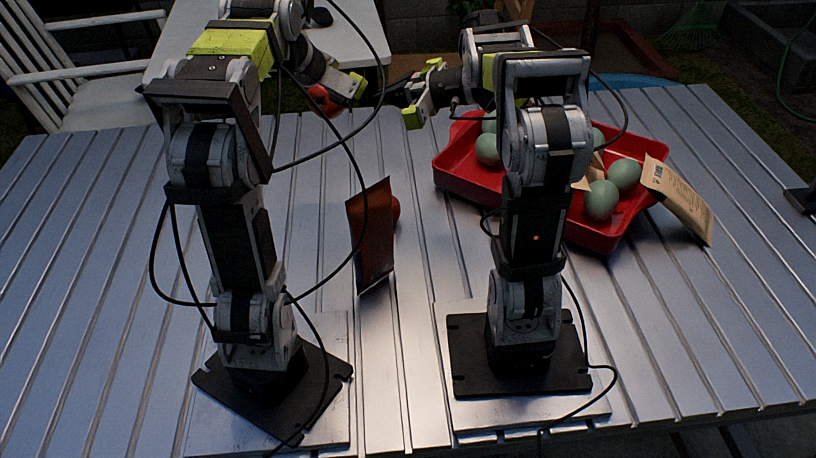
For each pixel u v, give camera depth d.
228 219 0.542
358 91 0.753
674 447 1.413
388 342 0.762
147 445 0.658
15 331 0.793
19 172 1.089
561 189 0.544
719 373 0.709
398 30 3.094
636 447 1.417
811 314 0.773
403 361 0.740
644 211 0.958
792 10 3.154
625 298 0.808
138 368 0.740
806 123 2.528
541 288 0.610
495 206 0.934
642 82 2.485
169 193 0.488
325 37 1.669
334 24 1.740
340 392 0.694
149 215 0.977
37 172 1.086
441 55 2.146
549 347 0.658
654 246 0.885
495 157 1.001
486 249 0.891
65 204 1.007
